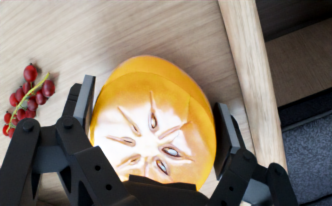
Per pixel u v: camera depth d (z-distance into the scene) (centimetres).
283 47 78.0
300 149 50.0
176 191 11.9
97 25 17.8
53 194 24.8
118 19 17.4
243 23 14.7
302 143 49.7
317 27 77.9
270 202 14.6
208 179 21.4
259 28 14.9
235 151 15.3
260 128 17.0
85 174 10.5
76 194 11.8
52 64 19.4
